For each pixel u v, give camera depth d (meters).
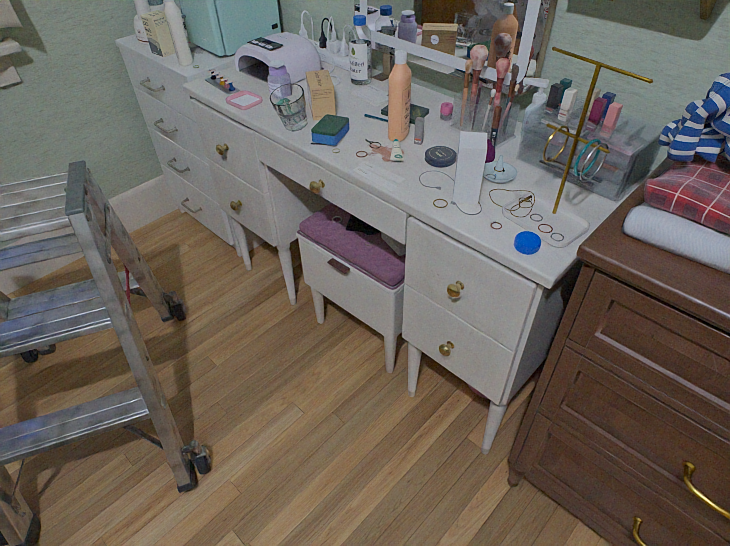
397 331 1.467
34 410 1.564
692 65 0.981
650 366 0.819
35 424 1.206
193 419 1.531
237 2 1.543
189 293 1.912
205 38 1.593
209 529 1.303
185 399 1.580
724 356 0.719
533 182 1.085
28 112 1.704
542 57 1.124
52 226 1.015
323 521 1.311
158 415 1.226
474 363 1.170
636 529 1.024
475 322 1.087
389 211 1.096
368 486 1.373
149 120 1.911
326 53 1.549
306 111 1.343
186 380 1.631
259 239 2.087
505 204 1.008
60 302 1.492
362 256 1.371
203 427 1.510
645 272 0.726
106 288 1.083
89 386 1.623
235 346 1.726
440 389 1.587
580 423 1.009
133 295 1.910
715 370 0.741
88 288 1.531
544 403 1.056
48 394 1.604
